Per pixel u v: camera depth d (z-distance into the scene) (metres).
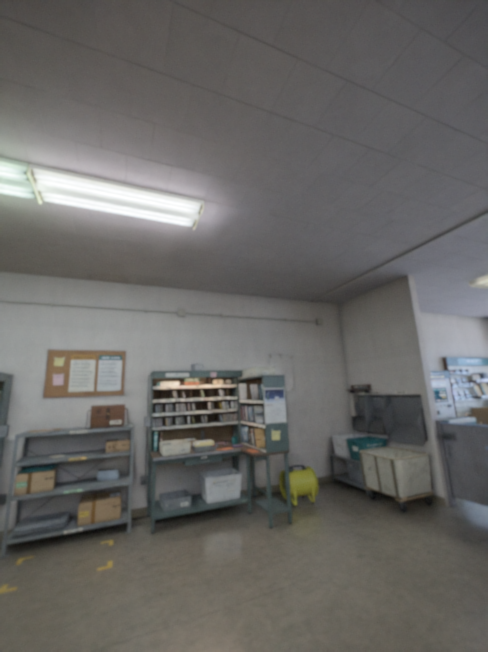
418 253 3.621
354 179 2.298
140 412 3.958
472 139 1.963
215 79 1.529
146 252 3.341
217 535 3.133
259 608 2.054
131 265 3.657
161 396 4.007
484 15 1.305
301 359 5.077
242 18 1.284
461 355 6.685
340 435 4.950
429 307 6.139
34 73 1.469
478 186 2.435
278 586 2.278
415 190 2.454
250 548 2.848
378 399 4.809
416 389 4.085
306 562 2.582
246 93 1.606
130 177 2.190
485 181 2.376
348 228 2.997
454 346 6.660
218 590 2.257
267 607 2.060
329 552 2.726
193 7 1.241
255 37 1.354
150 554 2.807
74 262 3.520
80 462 3.592
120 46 1.370
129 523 3.280
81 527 3.120
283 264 3.792
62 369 3.714
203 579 2.398
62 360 3.733
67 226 2.780
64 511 3.398
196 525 3.391
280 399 3.585
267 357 4.841
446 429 3.762
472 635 1.768
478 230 3.130
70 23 1.278
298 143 1.944
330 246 3.362
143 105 1.651
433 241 3.299
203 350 4.462
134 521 3.562
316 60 1.456
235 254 3.470
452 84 1.599
